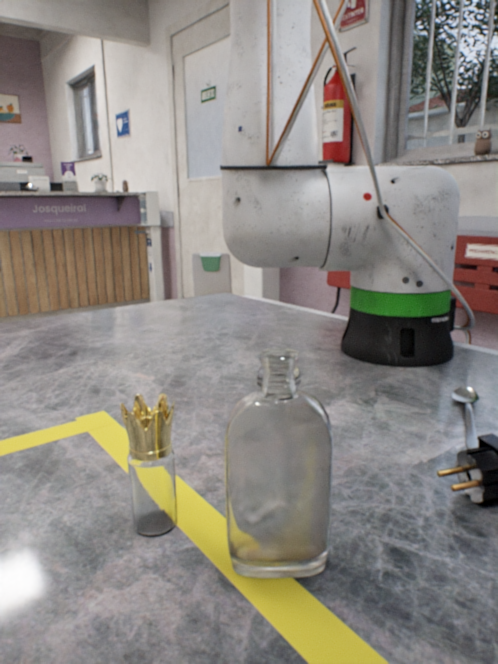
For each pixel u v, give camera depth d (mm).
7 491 377
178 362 678
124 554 308
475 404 528
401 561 299
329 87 2197
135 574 291
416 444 443
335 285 2418
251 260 645
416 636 248
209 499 364
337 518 341
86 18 3397
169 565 298
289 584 282
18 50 5602
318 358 689
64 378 621
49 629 254
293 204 602
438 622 256
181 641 246
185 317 945
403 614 261
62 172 3650
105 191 3835
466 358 681
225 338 795
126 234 4122
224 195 633
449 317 745
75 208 3843
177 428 479
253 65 565
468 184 1910
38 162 5945
